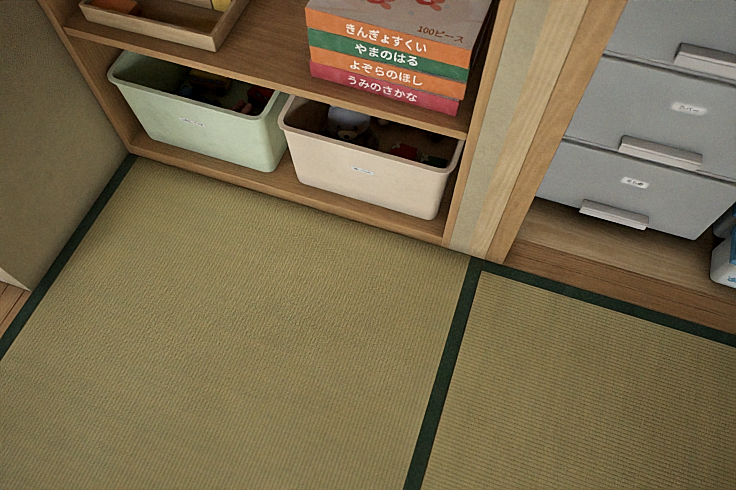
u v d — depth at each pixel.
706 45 0.894
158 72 1.398
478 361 1.185
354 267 1.292
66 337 1.214
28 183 1.161
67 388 1.161
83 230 1.342
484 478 1.075
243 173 1.373
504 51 0.792
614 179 1.221
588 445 1.103
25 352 1.199
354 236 1.331
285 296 1.258
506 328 1.220
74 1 1.111
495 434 1.114
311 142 1.185
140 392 1.157
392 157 1.128
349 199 1.335
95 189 1.371
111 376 1.173
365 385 1.162
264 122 1.210
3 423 1.128
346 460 1.092
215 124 1.254
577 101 0.823
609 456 1.094
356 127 1.230
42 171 1.188
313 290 1.265
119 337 1.214
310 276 1.282
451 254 1.307
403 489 1.066
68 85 1.187
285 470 1.084
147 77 1.363
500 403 1.143
